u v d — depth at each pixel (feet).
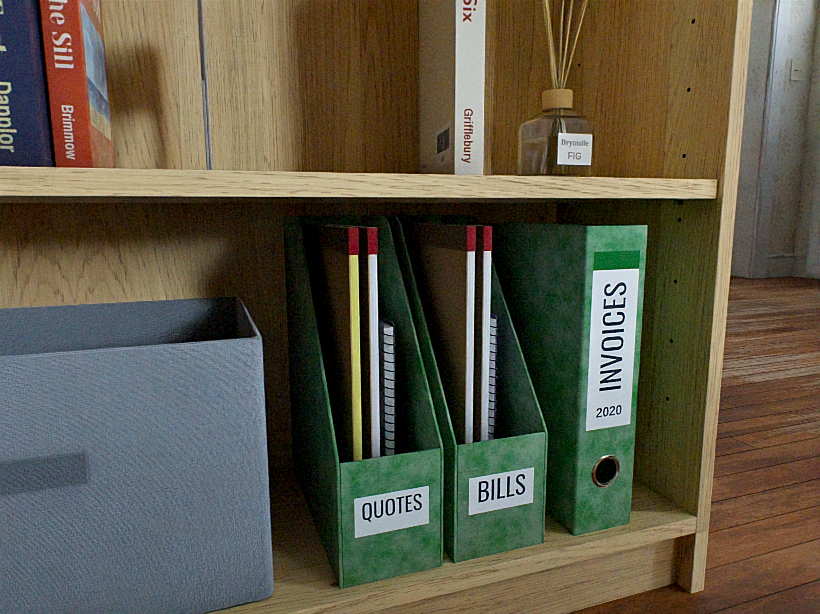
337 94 2.226
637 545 1.897
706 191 1.800
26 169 1.184
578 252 1.743
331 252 1.732
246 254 2.199
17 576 1.332
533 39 2.470
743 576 2.114
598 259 1.731
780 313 7.500
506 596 1.827
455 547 1.710
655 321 2.099
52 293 1.998
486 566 1.704
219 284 2.182
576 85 2.443
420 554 1.673
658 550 2.024
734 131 1.777
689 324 1.953
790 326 6.658
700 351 1.916
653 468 2.153
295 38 2.144
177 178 1.283
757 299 8.690
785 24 10.662
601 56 2.286
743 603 1.969
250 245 2.199
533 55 2.481
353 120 2.261
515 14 2.426
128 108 1.993
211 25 2.042
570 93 1.952
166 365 1.374
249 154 2.149
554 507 1.949
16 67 1.249
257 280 2.227
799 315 7.350
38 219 1.951
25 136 1.273
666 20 1.967
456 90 1.633
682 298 1.975
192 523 1.451
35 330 1.945
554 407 1.913
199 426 1.421
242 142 2.135
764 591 2.030
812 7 10.921
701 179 1.788
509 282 2.142
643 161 2.107
